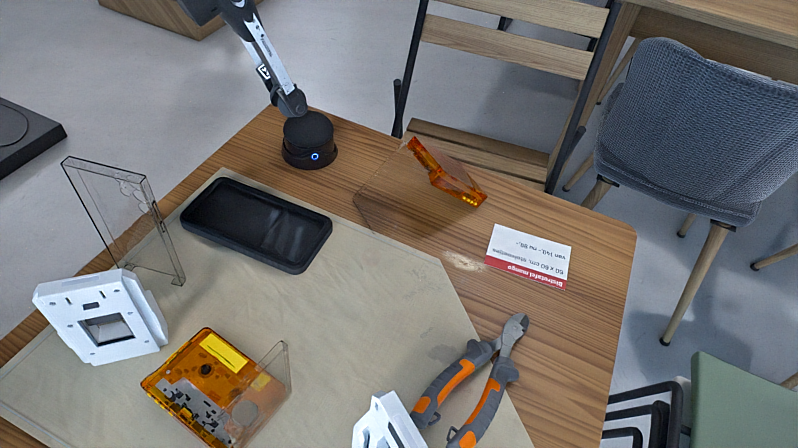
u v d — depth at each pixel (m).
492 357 0.551
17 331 0.525
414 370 0.533
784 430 0.704
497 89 2.258
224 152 0.731
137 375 0.502
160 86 2.044
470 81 2.281
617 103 1.213
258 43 0.531
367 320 0.567
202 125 1.908
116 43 2.220
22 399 0.477
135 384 0.496
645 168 1.211
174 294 0.567
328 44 2.380
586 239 0.679
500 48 1.110
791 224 1.846
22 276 1.408
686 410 0.780
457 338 0.563
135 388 0.493
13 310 1.338
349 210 0.677
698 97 0.988
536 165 1.251
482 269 0.630
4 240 1.482
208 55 2.225
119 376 0.500
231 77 2.131
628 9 1.289
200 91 2.046
